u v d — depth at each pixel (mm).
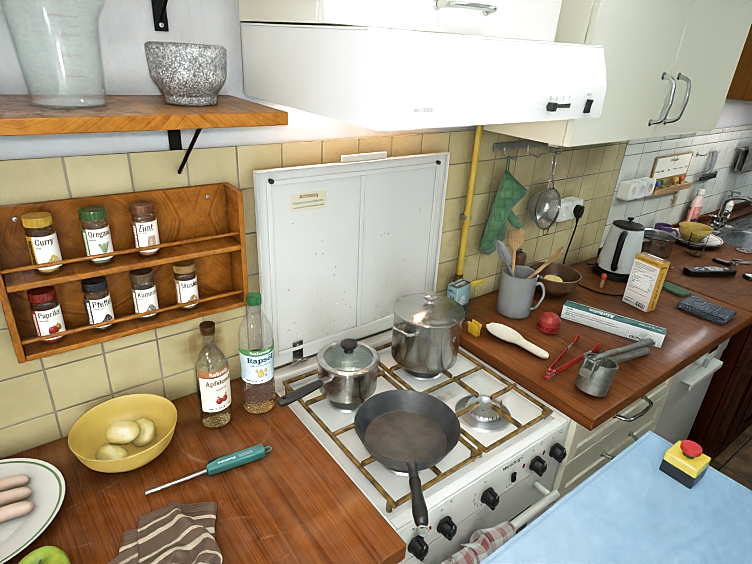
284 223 1210
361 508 978
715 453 2260
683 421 1994
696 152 2512
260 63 980
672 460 1117
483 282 1738
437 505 1054
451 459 1174
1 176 869
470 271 1767
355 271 1402
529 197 1814
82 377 1081
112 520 925
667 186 2409
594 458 1520
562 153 1835
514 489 1254
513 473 1203
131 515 937
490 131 1562
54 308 940
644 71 1385
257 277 1250
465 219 1603
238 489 1002
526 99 911
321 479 1036
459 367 1513
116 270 961
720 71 1655
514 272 1752
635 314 1789
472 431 1263
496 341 1566
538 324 1641
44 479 981
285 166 1183
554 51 947
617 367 1315
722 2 1496
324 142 1222
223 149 1080
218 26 993
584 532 986
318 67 822
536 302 1828
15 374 1000
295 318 1333
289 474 1043
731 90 2142
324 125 1214
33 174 895
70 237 958
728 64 1670
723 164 2776
